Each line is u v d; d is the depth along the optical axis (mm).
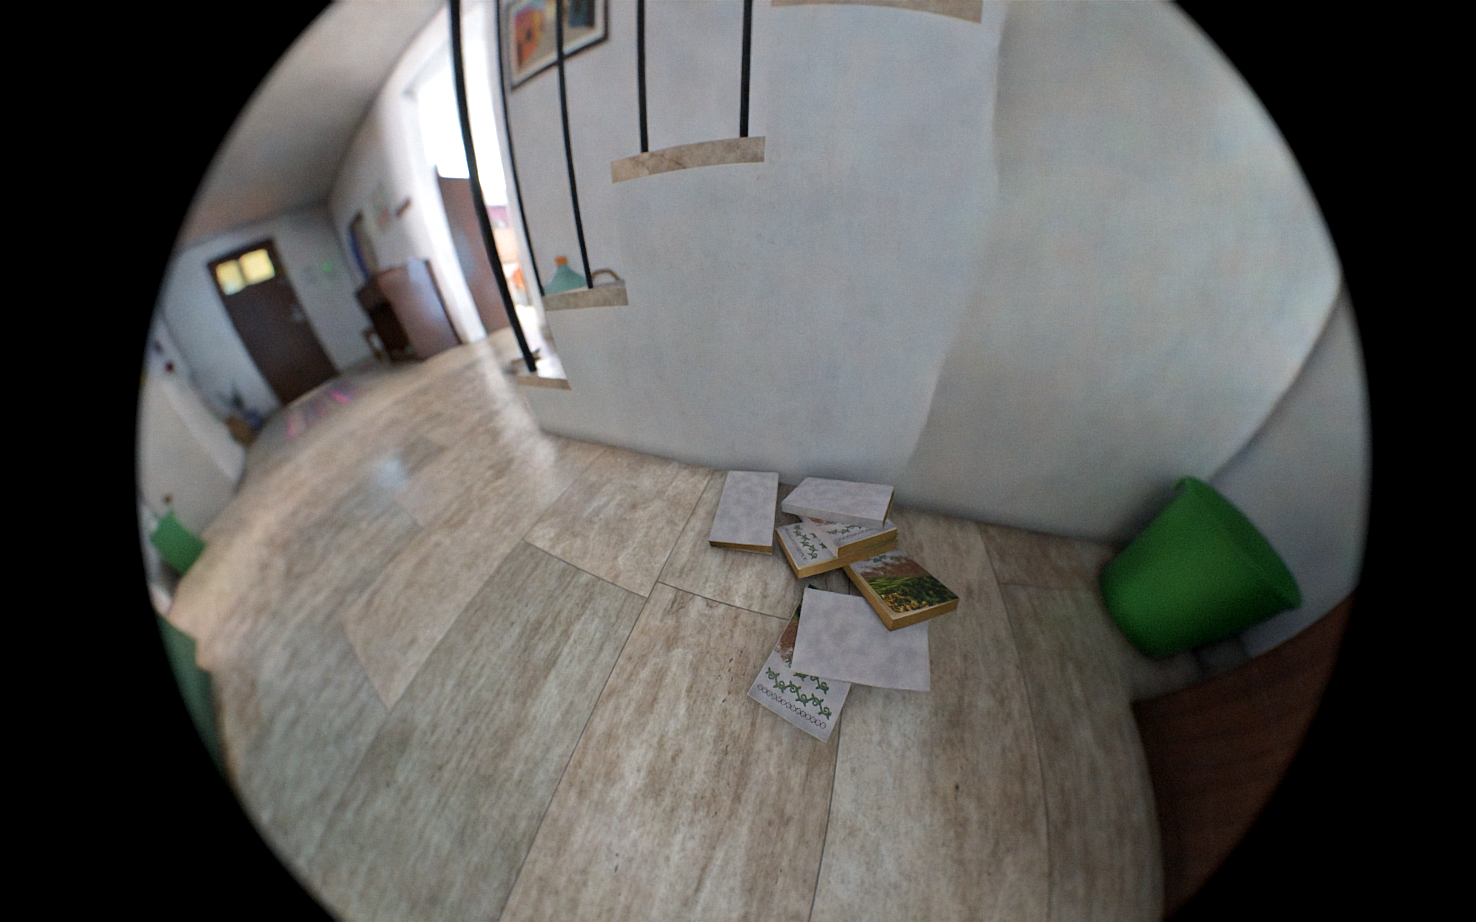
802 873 120
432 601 278
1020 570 377
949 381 329
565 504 472
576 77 528
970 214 199
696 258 312
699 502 498
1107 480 318
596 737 209
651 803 167
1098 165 105
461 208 1233
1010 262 212
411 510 404
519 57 417
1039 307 227
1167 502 279
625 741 211
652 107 631
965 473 414
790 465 511
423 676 196
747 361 396
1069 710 191
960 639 301
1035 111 103
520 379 555
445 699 188
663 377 453
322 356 1365
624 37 425
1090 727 163
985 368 300
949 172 179
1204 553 133
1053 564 377
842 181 218
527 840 108
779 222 263
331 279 1196
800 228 263
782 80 157
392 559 308
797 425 449
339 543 289
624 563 390
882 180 206
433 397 877
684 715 242
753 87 554
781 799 178
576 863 105
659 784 183
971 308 262
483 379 1004
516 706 212
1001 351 278
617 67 513
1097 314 198
